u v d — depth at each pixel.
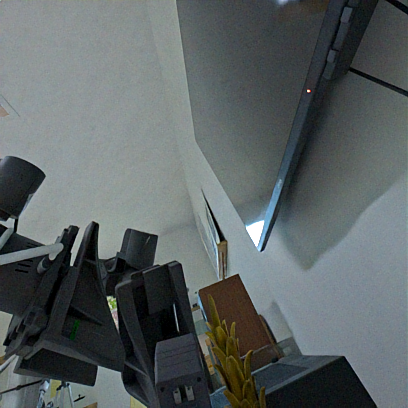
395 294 0.390
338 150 0.405
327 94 0.387
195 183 2.494
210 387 0.231
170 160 3.059
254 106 0.457
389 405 0.508
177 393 0.206
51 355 0.209
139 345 0.251
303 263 0.677
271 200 0.530
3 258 0.173
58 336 0.167
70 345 0.169
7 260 0.173
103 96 2.131
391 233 0.358
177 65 1.410
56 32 1.674
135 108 2.332
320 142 0.441
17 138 2.138
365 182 0.372
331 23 0.239
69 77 1.917
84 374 0.210
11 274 0.197
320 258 0.579
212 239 2.482
